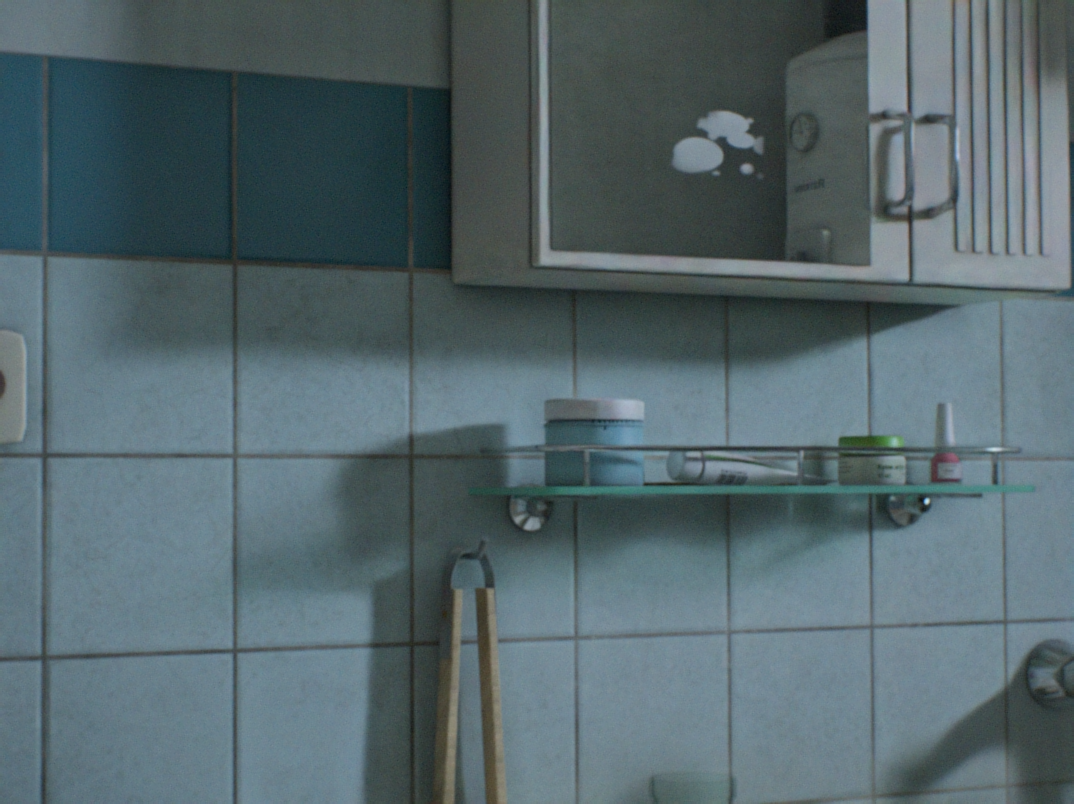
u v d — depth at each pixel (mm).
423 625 1891
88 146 1776
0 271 1741
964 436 2152
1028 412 2188
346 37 1879
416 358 1897
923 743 2117
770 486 1900
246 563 1822
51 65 1765
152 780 1780
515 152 1814
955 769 2132
